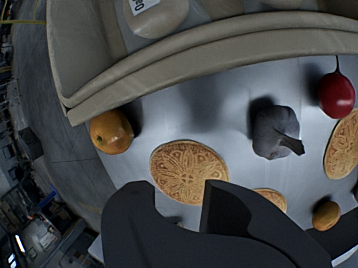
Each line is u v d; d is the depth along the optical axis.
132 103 0.184
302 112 0.131
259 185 0.183
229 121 0.161
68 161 1.838
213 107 0.160
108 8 0.125
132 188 0.082
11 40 1.360
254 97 0.143
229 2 0.098
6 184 2.304
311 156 0.145
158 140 0.195
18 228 2.107
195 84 0.155
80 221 2.864
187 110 0.169
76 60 0.099
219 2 0.101
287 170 0.163
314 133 0.134
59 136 1.672
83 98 0.082
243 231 0.054
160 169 0.210
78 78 0.102
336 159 0.129
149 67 0.065
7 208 1.884
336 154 0.126
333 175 0.138
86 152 1.579
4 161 2.436
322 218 0.136
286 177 0.167
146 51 0.060
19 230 2.072
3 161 2.389
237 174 0.185
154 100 0.174
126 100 0.077
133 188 0.082
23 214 2.454
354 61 0.073
